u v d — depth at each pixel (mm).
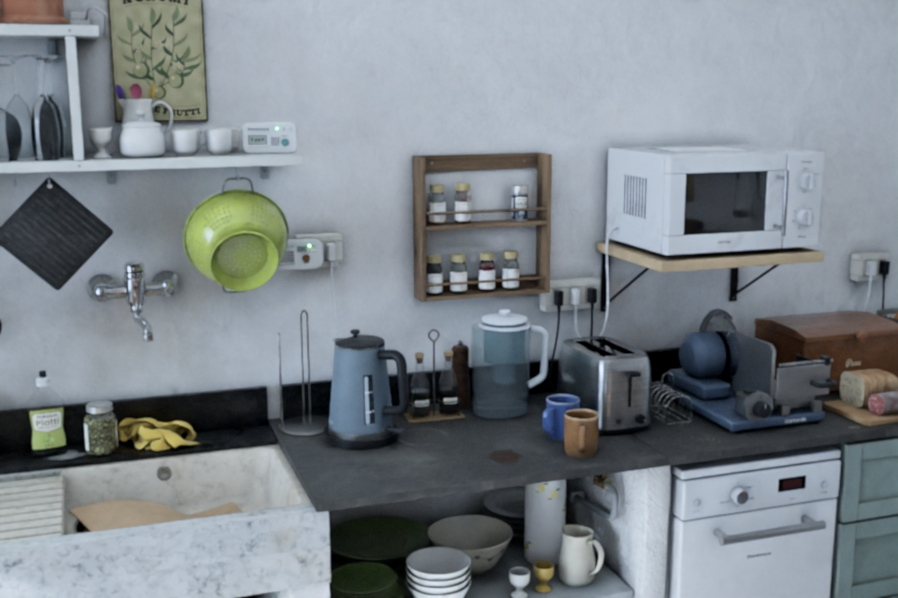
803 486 2667
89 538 2128
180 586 2202
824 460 2691
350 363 2551
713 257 2744
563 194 2955
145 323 2411
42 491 2401
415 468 2443
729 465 2591
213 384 2736
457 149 2830
